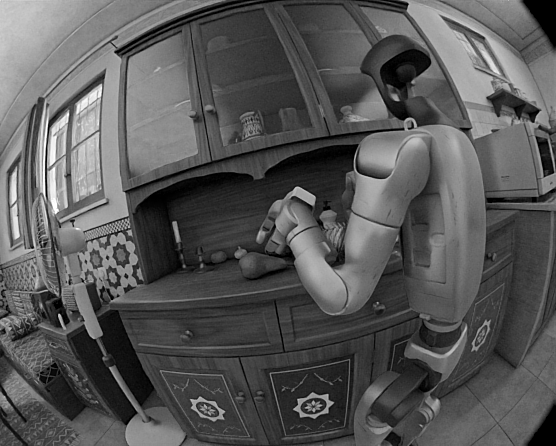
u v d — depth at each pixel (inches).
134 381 36.66
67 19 22.34
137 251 28.21
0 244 60.14
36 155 38.49
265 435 20.92
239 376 20.34
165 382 22.56
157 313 21.15
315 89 22.06
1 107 32.52
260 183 35.77
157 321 21.49
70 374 26.63
